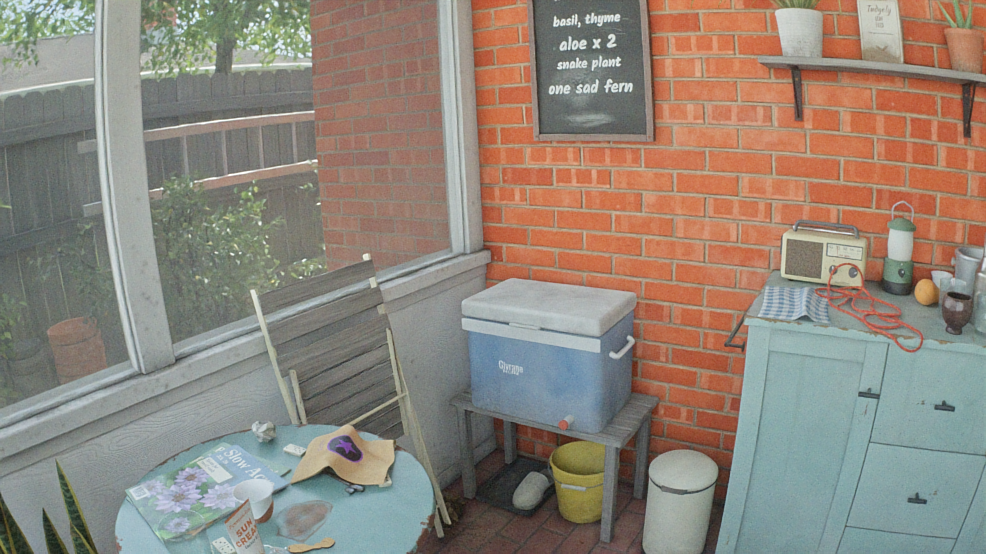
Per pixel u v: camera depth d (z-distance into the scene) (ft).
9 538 2.294
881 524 3.945
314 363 5.020
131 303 3.800
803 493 4.362
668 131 5.822
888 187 4.685
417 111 7.524
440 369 6.958
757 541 4.688
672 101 5.727
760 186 5.425
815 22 4.289
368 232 5.979
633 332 6.583
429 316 6.701
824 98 4.840
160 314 4.019
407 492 3.263
